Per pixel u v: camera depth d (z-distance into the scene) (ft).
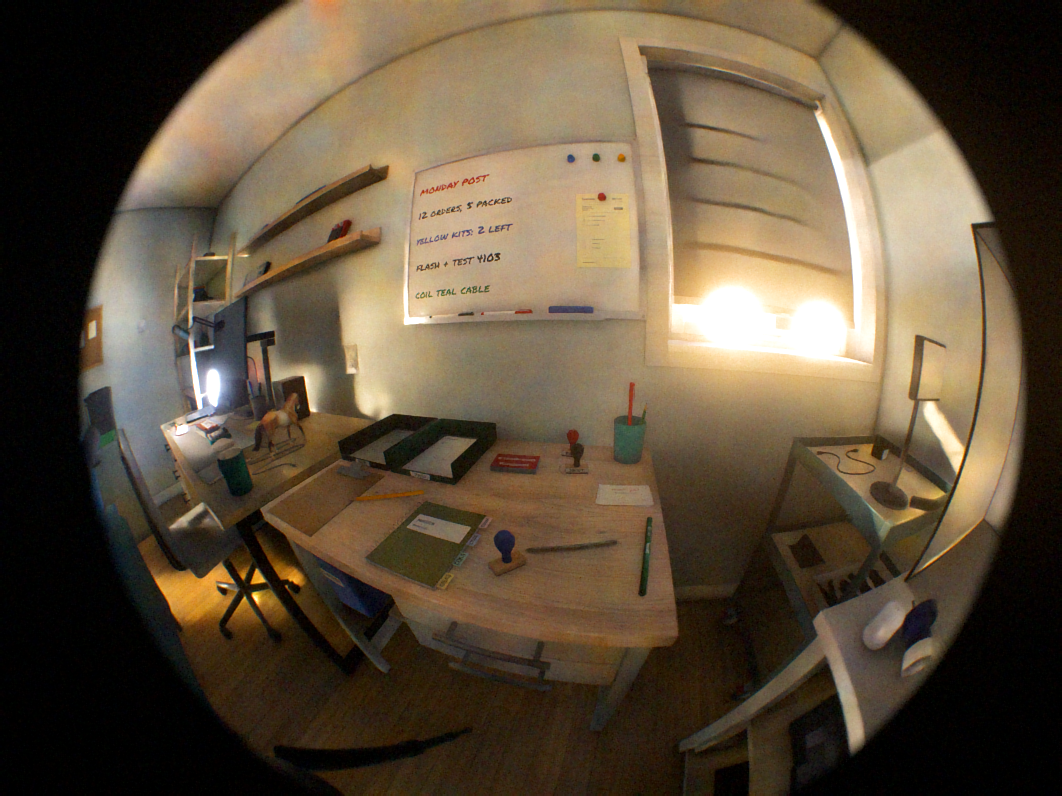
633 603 1.006
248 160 2.689
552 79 2.030
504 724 1.585
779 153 1.999
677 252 2.613
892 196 1.186
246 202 3.186
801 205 2.125
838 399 2.271
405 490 1.828
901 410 1.701
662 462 2.821
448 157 2.469
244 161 2.619
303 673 1.415
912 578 0.421
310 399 3.616
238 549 2.811
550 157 2.295
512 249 2.587
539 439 3.003
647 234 2.339
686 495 2.853
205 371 4.543
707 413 2.628
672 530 2.977
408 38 1.666
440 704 1.715
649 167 2.161
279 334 3.521
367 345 3.163
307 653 1.733
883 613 0.343
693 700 1.666
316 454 2.185
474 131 2.346
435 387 3.096
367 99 2.337
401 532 1.372
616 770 0.978
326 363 3.379
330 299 3.143
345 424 2.978
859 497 1.119
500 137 2.331
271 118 1.956
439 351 2.991
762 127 1.942
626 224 2.347
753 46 1.219
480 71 2.085
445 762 0.983
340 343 3.250
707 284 2.627
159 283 2.240
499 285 2.690
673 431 2.731
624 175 2.227
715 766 0.669
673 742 1.193
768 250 2.385
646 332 2.552
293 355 3.522
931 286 1.032
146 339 2.128
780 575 1.816
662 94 2.109
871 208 1.564
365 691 1.583
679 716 1.507
